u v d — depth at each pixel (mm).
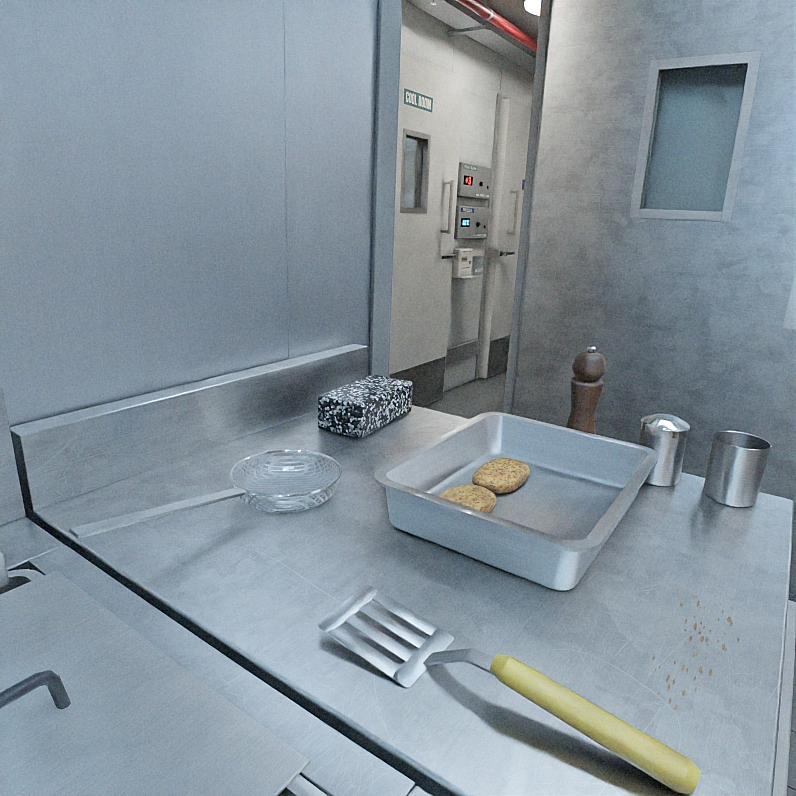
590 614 542
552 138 1875
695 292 1736
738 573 614
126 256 761
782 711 536
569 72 1796
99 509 696
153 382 834
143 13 709
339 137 1043
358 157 1096
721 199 1768
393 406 1027
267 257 963
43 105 640
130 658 461
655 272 1789
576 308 1959
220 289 898
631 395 1919
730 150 1724
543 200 1939
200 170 825
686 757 370
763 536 691
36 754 373
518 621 529
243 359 966
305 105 961
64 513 683
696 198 1807
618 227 1821
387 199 1177
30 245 661
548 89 1845
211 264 874
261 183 920
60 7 631
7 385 672
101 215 722
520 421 876
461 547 626
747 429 1737
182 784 359
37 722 397
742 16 1508
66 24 640
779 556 648
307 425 1004
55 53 638
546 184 1921
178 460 843
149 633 495
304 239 1025
